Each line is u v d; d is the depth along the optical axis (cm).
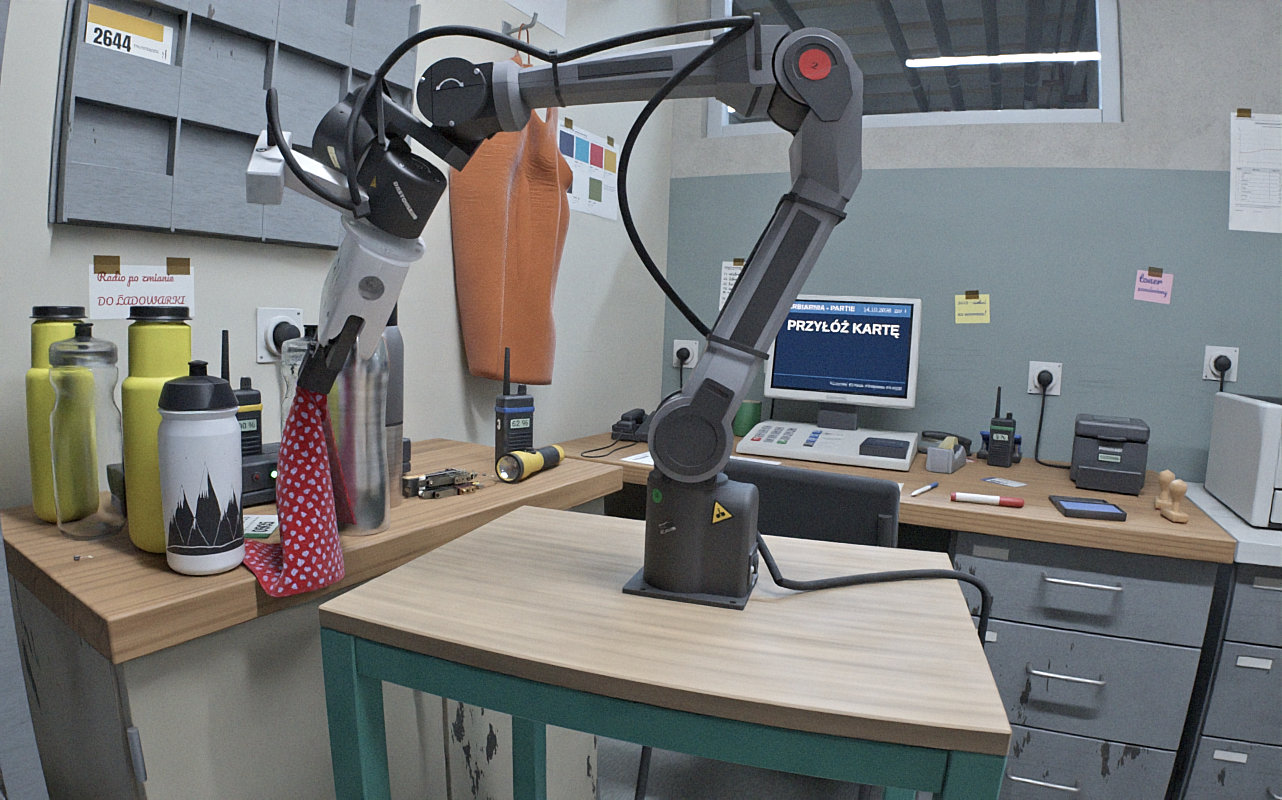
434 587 52.0
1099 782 109.1
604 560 60.6
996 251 174.6
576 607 49.9
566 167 149.6
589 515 75.0
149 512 58.7
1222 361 146.6
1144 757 105.3
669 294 56.3
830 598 53.1
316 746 66.5
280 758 62.5
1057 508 117.8
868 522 98.8
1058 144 164.7
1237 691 104.9
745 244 207.7
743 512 51.3
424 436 134.1
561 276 170.7
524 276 142.9
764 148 202.7
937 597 53.3
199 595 52.7
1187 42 146.7
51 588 52.1
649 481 54.0
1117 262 160.3
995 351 176.5
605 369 192.7
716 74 50.0
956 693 37.9
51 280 72.7
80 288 76.0
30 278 70.4
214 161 90.1
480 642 43.3
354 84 110.2
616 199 190.3
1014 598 115.9
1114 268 160.8
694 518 52.0
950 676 40.1
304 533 58.7
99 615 46.4
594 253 182.9
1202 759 107.8
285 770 63.0
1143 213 156.3
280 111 96.2
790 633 46.6
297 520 58.8
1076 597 110.8
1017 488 135.1
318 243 105.4
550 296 144.1
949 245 180.3
